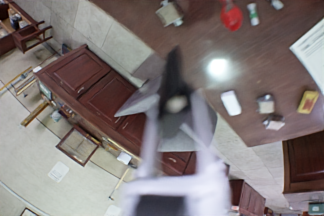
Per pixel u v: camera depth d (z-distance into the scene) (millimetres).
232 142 1989
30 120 1435
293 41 222
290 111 359
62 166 1644
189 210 70
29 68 1671
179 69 190
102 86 1619
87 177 1790
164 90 176
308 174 775
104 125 1488
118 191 1960
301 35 200
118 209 1829
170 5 277
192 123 1001
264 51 284
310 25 171
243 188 2710
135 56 1552
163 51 425
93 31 1472
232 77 388
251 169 2360
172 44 393
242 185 2752
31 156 1428
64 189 1531
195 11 289
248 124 495
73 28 1536
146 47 1398
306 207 909
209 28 310
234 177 2961
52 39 1883
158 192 94
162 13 301
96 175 1878
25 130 1485
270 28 234
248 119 477
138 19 365
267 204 3926
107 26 1350
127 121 1654
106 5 355
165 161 1748
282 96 342
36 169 1408
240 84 392
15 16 1423
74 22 1446
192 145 1166
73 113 1422
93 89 1538
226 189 3012
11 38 1391
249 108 440
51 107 1825
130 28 400
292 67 268
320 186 604
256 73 340
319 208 677
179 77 180
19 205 1056
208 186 82
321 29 159
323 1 118
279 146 1579
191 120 1000
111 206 1795
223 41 320
